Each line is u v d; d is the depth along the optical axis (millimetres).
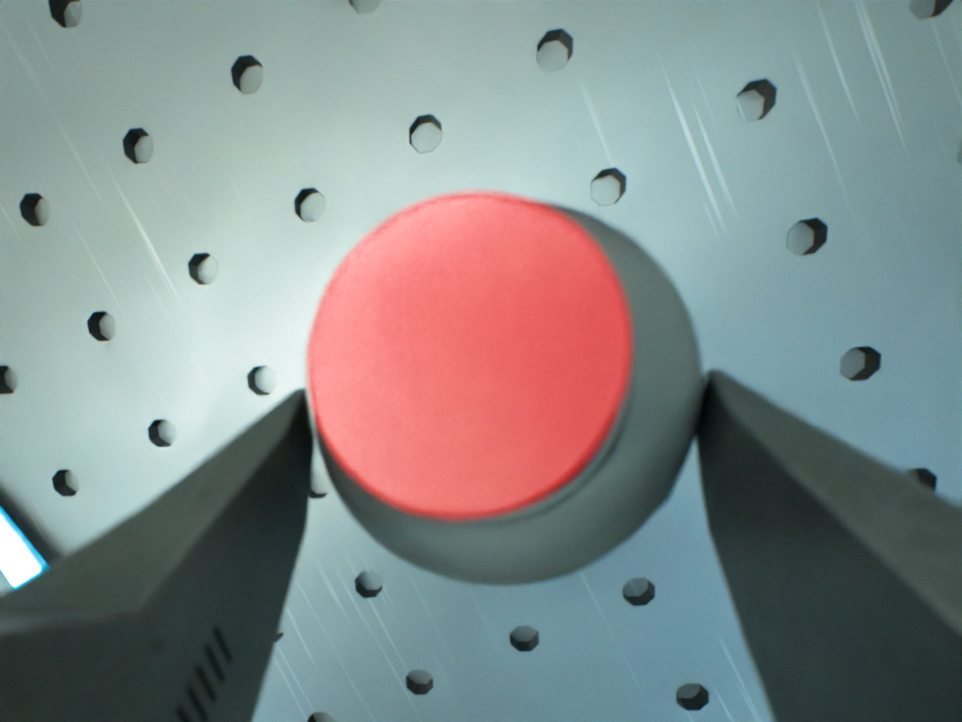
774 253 320
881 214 314
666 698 362
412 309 88
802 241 329
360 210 336
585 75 316
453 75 322
